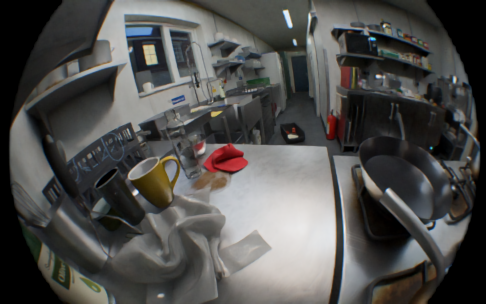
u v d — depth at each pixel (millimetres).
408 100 818
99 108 606
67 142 388
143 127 874
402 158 199
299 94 6259
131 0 446
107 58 427
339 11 1013
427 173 119
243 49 2425
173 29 1153
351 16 968
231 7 1529
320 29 1346
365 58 1253
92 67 354
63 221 75
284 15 1998
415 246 68
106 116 672
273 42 4500
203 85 1669
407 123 951
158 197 259
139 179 222
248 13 1852
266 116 2135
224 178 347
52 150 60
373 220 166
